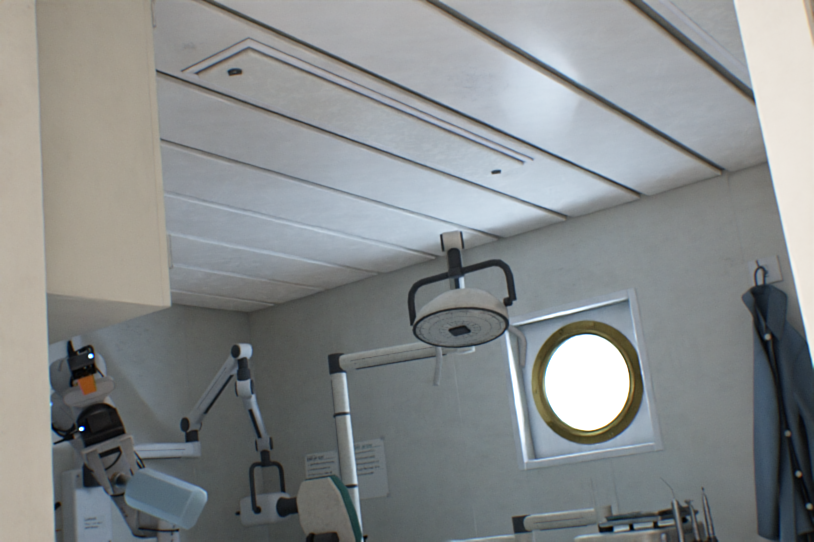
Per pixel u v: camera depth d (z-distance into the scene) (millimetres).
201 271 4111
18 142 1322
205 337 4703
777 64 664
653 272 3778
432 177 3314
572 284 3967
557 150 3203
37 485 1226
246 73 2363
